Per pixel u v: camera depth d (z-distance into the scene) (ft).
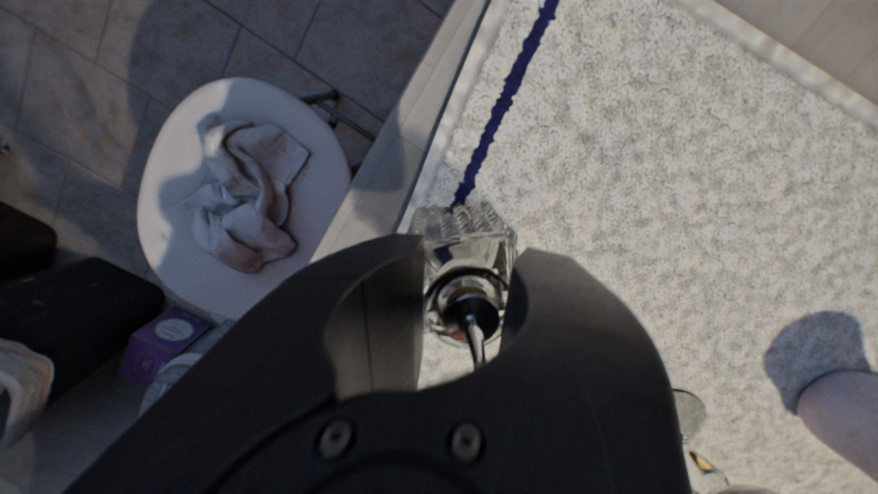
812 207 0.709
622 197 0.697
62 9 3.093
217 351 0.172
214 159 1.455
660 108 0.639
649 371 0.168
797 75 0.620
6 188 3.669
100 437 3.542
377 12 3.116
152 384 2.591
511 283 0.298
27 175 3.621
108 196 3.706
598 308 0.224
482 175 0.681
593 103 0.635
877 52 0.619
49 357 2.821
